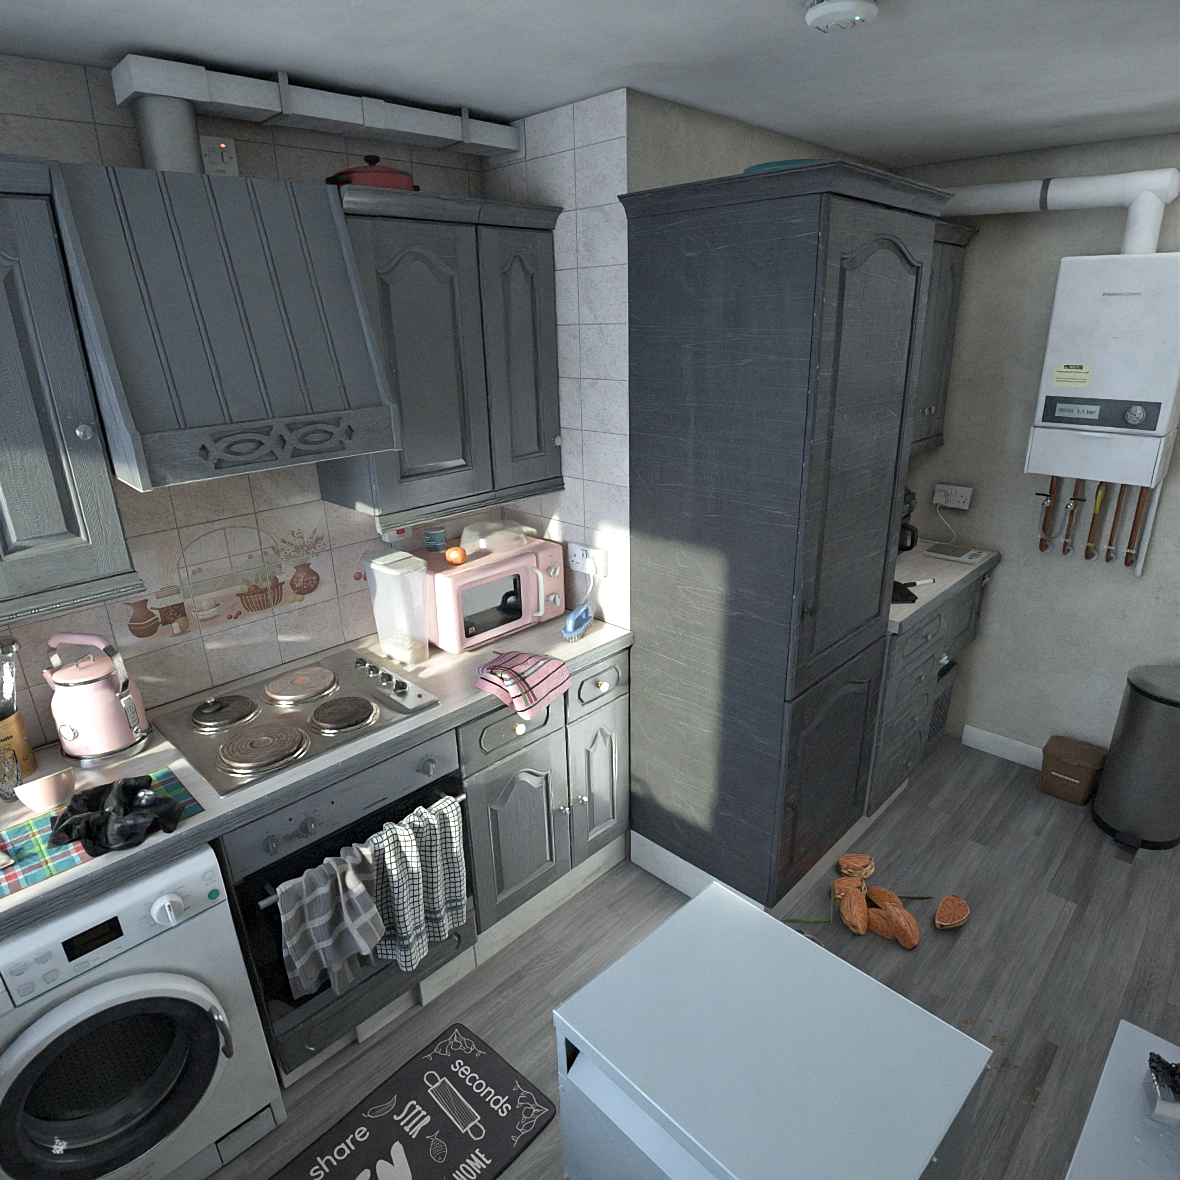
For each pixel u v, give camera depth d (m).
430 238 1.845
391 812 1.822
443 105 1.934
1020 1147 1.679
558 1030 1.368
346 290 1.670
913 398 2.107
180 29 1.358
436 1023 2.051
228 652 2.043
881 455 2.038
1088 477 2.475
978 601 3.067
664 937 1.515
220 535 1.955
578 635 2.283
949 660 2.958
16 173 1.232
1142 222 2.258
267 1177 1.662
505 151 2.124
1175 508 2.550
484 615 2.223
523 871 2.242
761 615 1.974
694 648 2.175
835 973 1.416
